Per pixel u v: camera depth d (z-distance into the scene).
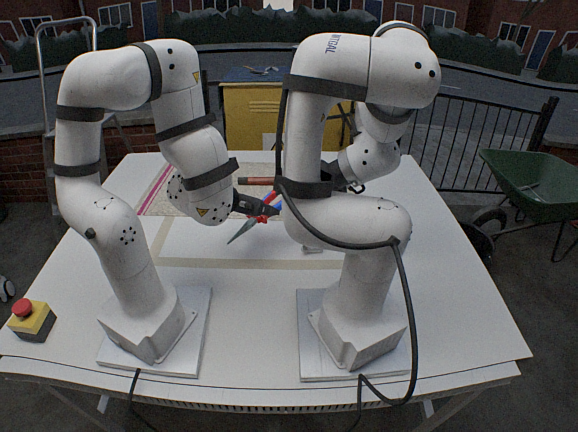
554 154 1.853
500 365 0.478
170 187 0.510
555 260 1.630
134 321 0.469
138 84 0.326
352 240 0.383
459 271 0.684
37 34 1.094
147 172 1.048
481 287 0.640
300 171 0.363
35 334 0.481
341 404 0.455
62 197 0.405
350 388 0.476
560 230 1.494
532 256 1.697
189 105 0.415
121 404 1.017
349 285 0.446
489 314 0.576
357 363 0.469
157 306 0.487
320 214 0.385
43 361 0.471
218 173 0.445
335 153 1.172
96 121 0.398
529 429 0.913
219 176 0.446
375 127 0.463
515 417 0.946
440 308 0.601
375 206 0.383
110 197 0.396
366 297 0.439
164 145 0.442
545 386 1.032
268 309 0.609
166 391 0.461
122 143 1.860
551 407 0.970
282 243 0.767
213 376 0.489
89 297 0.606
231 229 0.807
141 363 0.481
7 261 1.592
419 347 0.530
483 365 0.481
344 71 0.308
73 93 0.349
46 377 0.449
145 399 0.471
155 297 0.477
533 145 1.859
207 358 0.517
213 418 1.016
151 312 0.479
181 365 0.486
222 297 0.631
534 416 0.946
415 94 0.306
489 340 0.524
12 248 1.691
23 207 2.079
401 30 0.321
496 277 1.572
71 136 0.390
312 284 0.663
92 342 0.518
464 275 0.673
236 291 0.645
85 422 0.935
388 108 0.428
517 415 0.951
